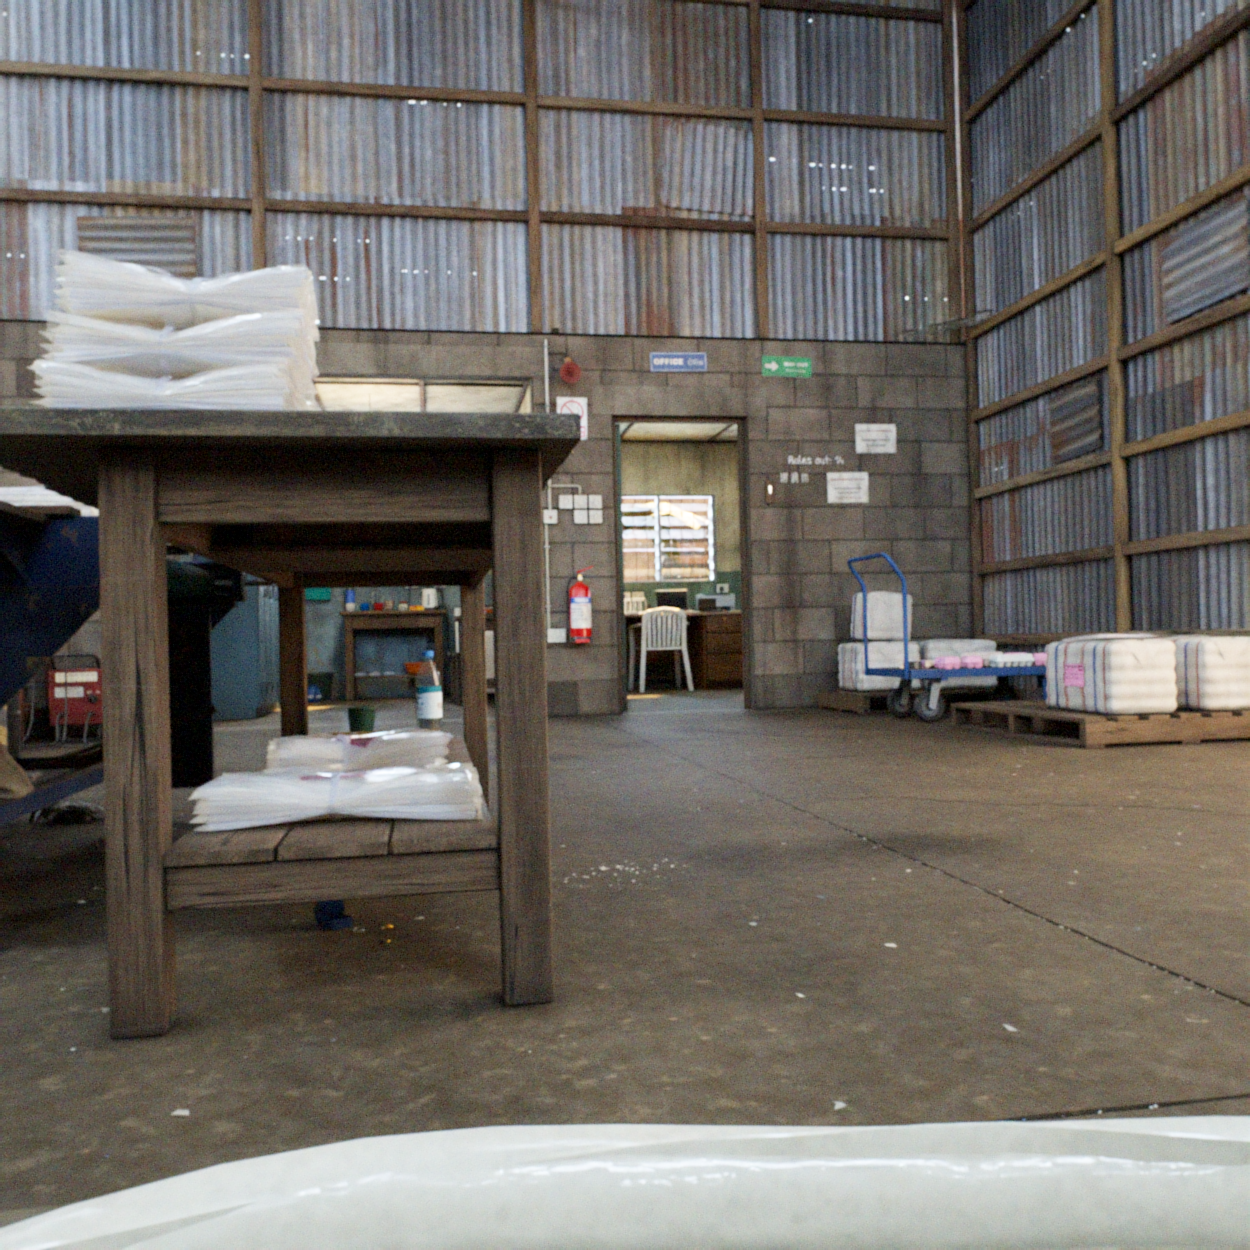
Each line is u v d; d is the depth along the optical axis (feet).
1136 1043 4.337
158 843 4.700
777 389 24.832
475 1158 0.684
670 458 36.656
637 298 24.556
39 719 22.016
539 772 4.991
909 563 25.348
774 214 25.154
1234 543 17.473
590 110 24.447
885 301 25.612
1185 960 5.395
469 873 4.995
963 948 5.694
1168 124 18.757
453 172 23.862
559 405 23.933
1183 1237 0.699
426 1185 0.669
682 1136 0.721
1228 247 17.324
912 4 25.773
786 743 16.749
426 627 34.866
